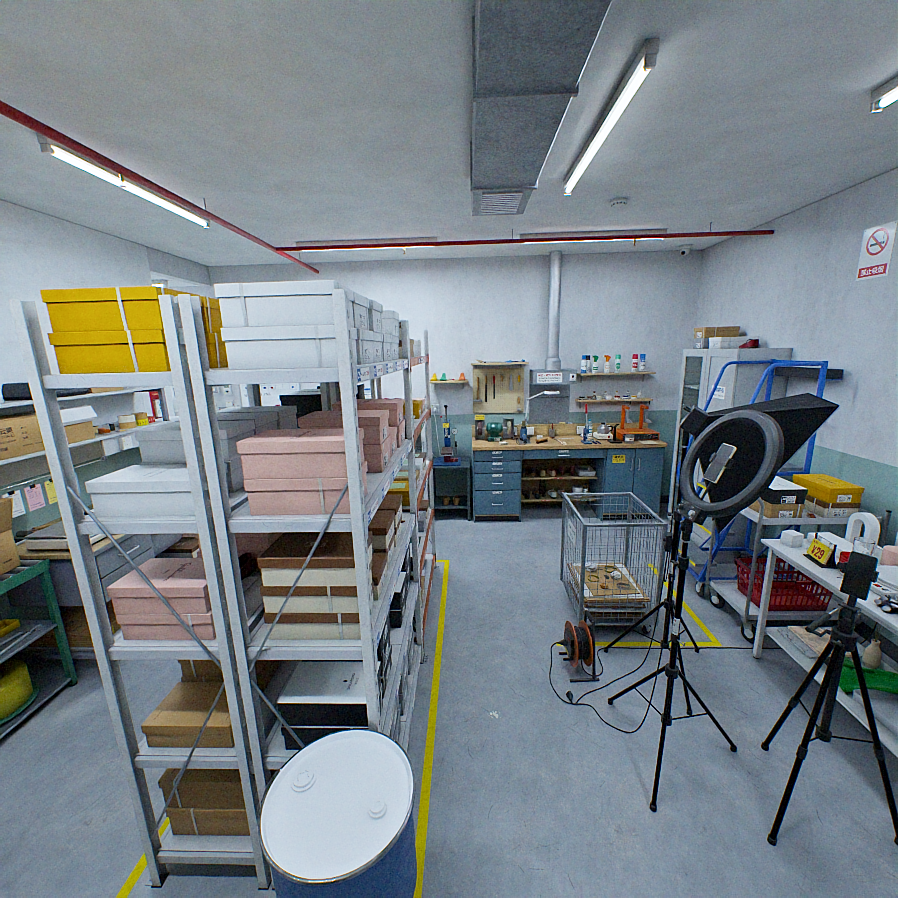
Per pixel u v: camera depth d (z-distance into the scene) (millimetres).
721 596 3106
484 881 1571
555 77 1262
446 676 2562
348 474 1195
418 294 4805
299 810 1146
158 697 2460
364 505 1352
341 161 2253
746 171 2523
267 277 4815
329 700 1444
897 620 1762
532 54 1161
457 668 2624
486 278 4744
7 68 1472
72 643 2634
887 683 2089
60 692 2516
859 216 2778
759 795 1844
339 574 1324
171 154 2127
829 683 1606
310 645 1362
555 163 2346
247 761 1440
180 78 1548
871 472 2724
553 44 1124
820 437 3115
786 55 1508
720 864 1604
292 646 1362
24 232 2810
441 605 3275
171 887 1577
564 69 1227
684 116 1895
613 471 4624
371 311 1576
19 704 2297
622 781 1918
